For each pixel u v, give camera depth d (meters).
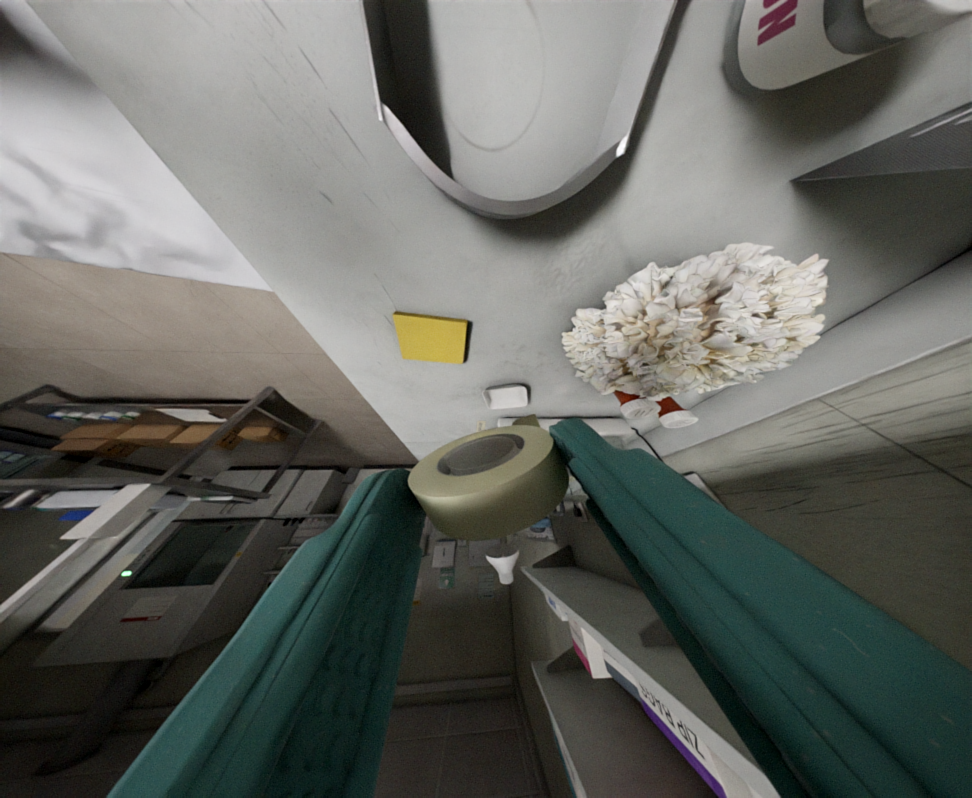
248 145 0.126
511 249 0.178
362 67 0.106
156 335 1.154
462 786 1.434
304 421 2.077
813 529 0.283
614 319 0.152
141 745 1.811
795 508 0.299
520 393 0.361
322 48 0.102
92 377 1.427
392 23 0.097
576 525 0.958
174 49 0.101
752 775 0.157
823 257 0.192
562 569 0.885
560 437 0.062
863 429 0.247
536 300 0.218
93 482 1.007
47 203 0.241
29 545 2.349
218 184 0.140
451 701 2.145
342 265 0.184
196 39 0.099
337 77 0.108
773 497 0.321
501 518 0.055
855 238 0.179
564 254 0.182
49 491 1.083
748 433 0.352
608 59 0.107
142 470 3.131
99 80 0.107
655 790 0.393
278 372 1.446
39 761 1.710
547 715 1.311
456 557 3.025
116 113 0.192
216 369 1.400
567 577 0.745
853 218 0.167
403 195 0.147
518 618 2.246
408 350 0.260
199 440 1.543
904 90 0.117
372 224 0.160
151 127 0.119
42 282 0.903
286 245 0.170
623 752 0.461
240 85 0.109
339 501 3.473
